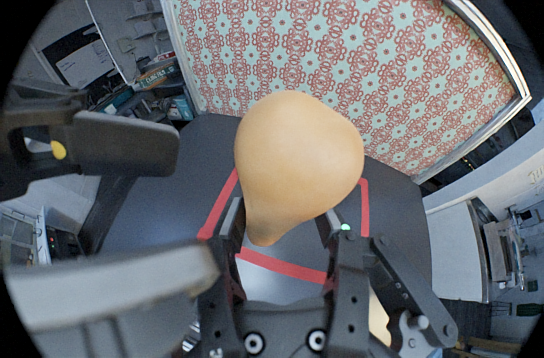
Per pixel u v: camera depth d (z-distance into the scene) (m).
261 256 0.355
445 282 0.389
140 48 1.031
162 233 0.342
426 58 0.167
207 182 0.456
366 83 0.340
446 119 0.265
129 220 0.335
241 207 0.087
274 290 0.310
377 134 0.494
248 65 0.408
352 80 0.353
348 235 0.054
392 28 0.156
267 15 0.231
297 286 0.320
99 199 0.943
